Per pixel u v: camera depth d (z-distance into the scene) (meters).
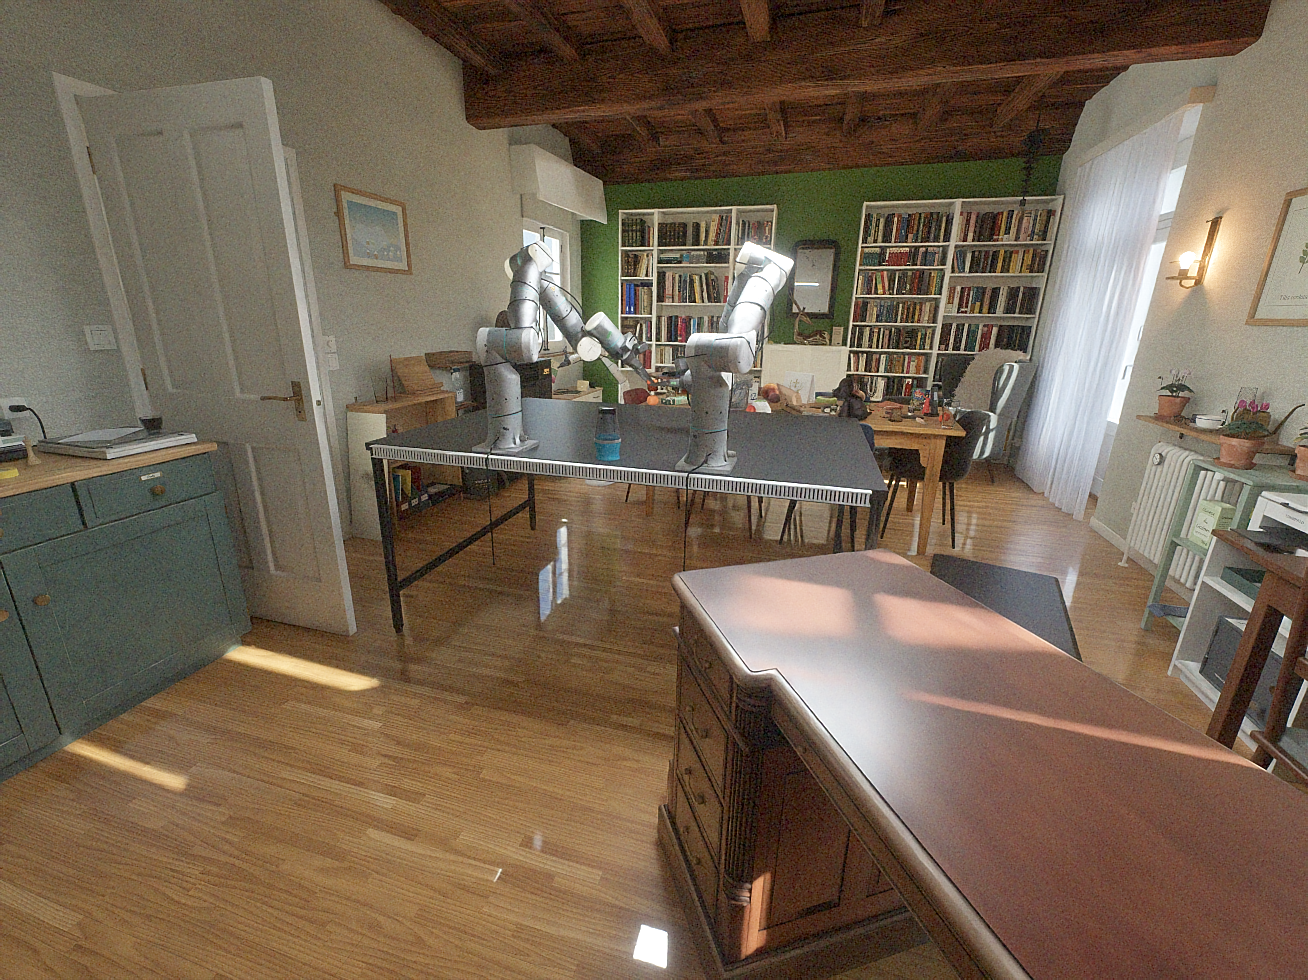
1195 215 3.039
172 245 2.051
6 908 1.281
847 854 1.103
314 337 3.015
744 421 2.718
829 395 4.201
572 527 3.612
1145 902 0.556
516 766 1.707
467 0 3.187
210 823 1.501
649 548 3.310
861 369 5.575
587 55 3.696
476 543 3.337
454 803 1.575
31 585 1.593
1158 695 2.085
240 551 2.403
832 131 5.091
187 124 1.887
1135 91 3.779
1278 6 2.601
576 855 1.430
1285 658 1.213
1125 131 3.639
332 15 2.942
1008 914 0.542
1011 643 0.997
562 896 1.329
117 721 1.861
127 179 2.029
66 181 1.980
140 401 2.252
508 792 1.614
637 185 5.891
